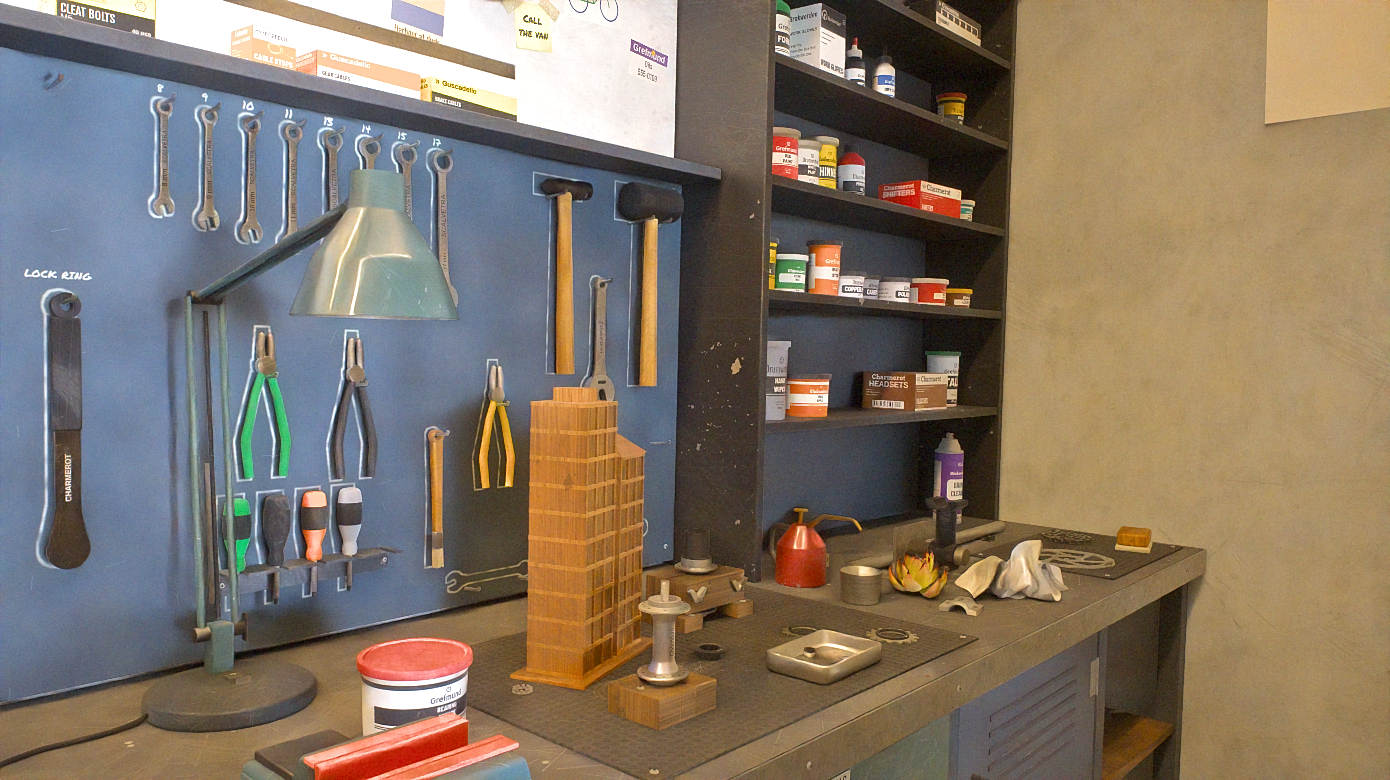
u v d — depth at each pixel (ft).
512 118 4.248
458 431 4.360
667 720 3.118
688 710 3.191
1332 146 5.854
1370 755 5.786
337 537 3.956
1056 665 4.773
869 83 6.821
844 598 4.758
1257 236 6.123
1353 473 5.815
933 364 7.117
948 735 3.859
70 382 3.170
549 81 4.722
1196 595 6.393
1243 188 6.170
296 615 3.843
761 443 5.077
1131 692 6.673
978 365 7.245
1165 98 6.461
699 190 5.289
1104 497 6.767
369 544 4.063
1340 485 5.859
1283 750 6.082
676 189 5.326
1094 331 6.791
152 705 3.078
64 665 3.256
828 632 3.983
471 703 3.288
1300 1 5.945
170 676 3.335
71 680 3.273
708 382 5.272
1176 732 6.323
